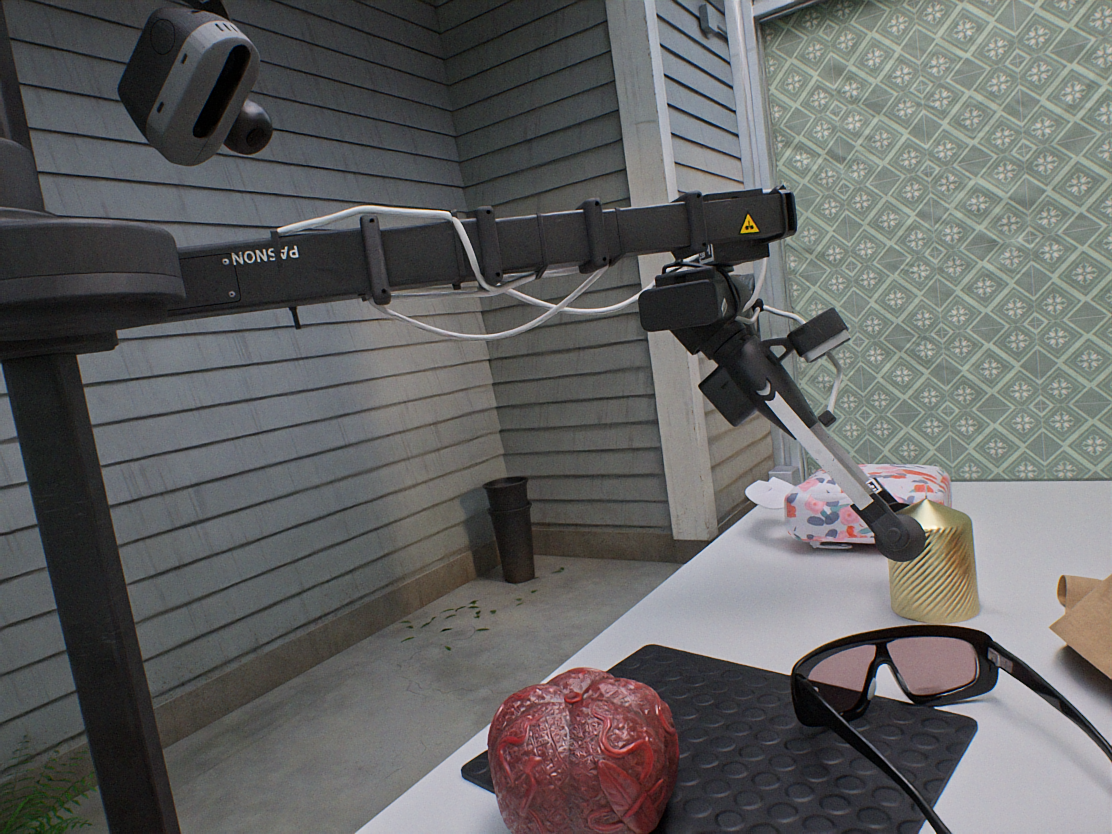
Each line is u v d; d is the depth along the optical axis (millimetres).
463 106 3337
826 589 719
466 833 432
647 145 2887
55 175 1996
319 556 2648
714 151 3382
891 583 646
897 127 1000
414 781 1806
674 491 3088
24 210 420
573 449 3338
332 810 1733
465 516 3302
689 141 3141
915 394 1047
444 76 3346
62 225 366
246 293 502
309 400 2646
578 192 3107
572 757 378
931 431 1043
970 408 1011
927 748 443
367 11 2982
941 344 1017
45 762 1893
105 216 2087
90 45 2078
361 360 2858
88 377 2029
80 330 435
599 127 3003
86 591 534
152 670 2136
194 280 494
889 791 410
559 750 382
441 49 3340
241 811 1780
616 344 3139
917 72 976
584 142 3046
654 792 383
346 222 2824
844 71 1024
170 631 2183
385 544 2903
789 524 827
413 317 3113
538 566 3384
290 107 2646
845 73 1024
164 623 2173
